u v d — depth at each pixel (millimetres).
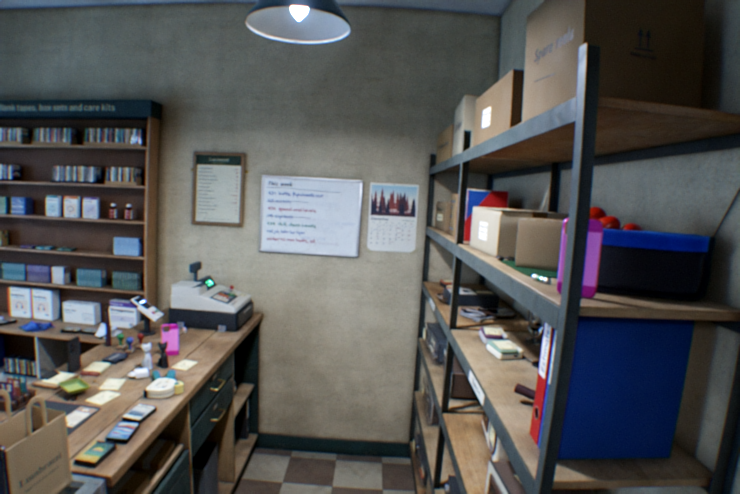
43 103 2706
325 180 2891
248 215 2933
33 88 2859
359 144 2879
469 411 1936
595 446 903
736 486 787
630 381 888
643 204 1199
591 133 744
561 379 789
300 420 3073
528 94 1125
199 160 2895
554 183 1814
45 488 1008
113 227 2942
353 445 3073
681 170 1035
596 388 890
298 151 2888
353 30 2804
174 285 2539
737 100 851
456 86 2833
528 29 1126
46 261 2973
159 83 2850
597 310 793
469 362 1486
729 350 845
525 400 1201
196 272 2799
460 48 2807
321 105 2856
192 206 2915
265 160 2896
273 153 2891
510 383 1317
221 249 2958
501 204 1983
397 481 2798
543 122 916
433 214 2918
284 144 2884
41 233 2953
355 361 3024
